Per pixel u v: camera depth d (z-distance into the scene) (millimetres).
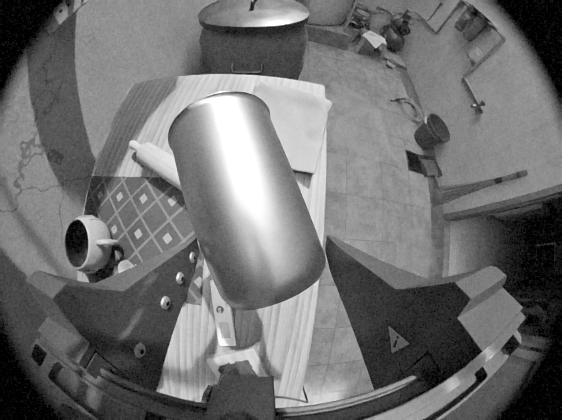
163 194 283
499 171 667
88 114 227
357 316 67
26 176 107
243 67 545
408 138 1333
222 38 440
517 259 1368
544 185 294
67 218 221
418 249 1167
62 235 207
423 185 1266
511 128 496
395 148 1292
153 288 57
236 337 255
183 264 80
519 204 520
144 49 311
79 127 214
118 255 256
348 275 75
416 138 1319
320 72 1361
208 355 243
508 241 1368
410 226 1189
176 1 302
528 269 1421
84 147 244
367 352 57
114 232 261
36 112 93
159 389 215
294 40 493
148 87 321
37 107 91
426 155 1328
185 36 470
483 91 653
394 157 1274
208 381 235
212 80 335
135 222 270
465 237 1245
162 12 283
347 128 1270
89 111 227
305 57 1388
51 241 175
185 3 349
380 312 53
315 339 1000
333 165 1201
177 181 251
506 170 603
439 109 1210
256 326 265
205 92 328
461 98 908
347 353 995
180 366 235
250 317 267
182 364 237
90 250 195
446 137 1134
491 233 1318
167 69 464
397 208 1200
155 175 290
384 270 59
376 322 54
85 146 246
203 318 259
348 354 994
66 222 219
